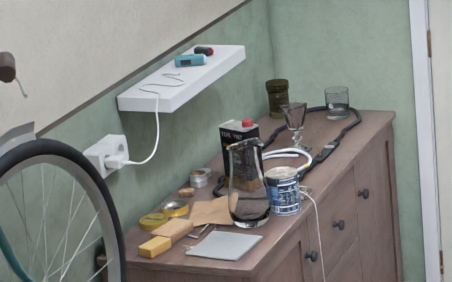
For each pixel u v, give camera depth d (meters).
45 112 3.167
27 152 2.600
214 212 3.621
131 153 3.583
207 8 3.971
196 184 3.812
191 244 3.448
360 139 4.108
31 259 3.152
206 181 3.827
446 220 4.553
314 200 3.675
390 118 4.291
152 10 3.642
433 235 4.577
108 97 3.445
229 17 4.123
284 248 3.516
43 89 3.152
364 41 4.358
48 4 3.148
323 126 4.245
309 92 4.500
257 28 4.336
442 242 4.595
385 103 4.431
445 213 4.542
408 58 4.337
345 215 3.968
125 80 3.524
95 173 2.855
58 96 3.217
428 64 4.321
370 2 4.293
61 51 3.216
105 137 3.436
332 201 3.850
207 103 4.014
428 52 4.298
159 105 3.448
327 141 4.111
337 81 4.450
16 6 3.023
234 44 4.172
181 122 3.856
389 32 4.317
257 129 3.703
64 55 3.230
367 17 4.318
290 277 3.593
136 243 3.478
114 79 3.469
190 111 3.907
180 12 3.804
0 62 2.150
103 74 3.414
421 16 4.246
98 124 3.406
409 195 4.554
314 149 4.052
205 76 3.623
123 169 3.547
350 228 4.021
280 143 4.123
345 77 4.435
